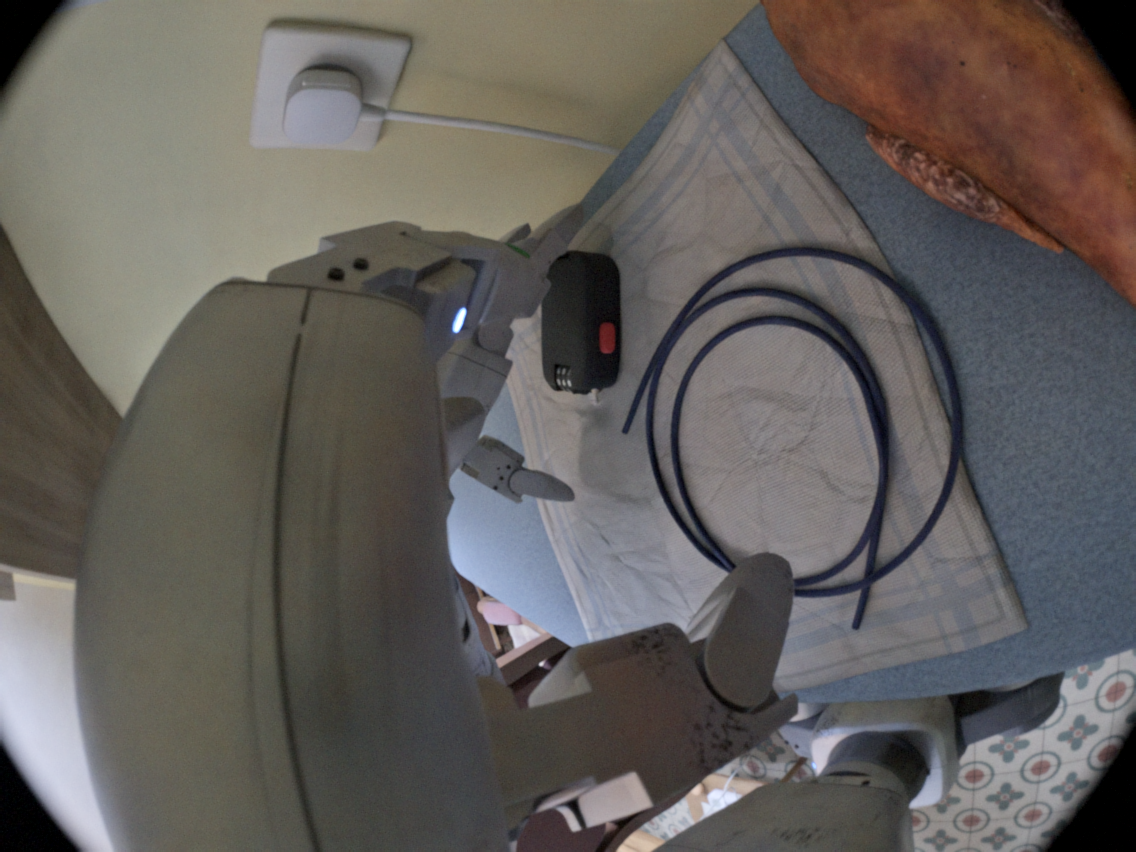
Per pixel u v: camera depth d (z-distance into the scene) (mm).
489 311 119
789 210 167
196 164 174
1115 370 66
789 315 178
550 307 278
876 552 151
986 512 113
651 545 265
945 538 125
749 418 202
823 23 80
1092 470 75
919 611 134
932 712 205
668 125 210
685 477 238
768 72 156
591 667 55
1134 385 59
